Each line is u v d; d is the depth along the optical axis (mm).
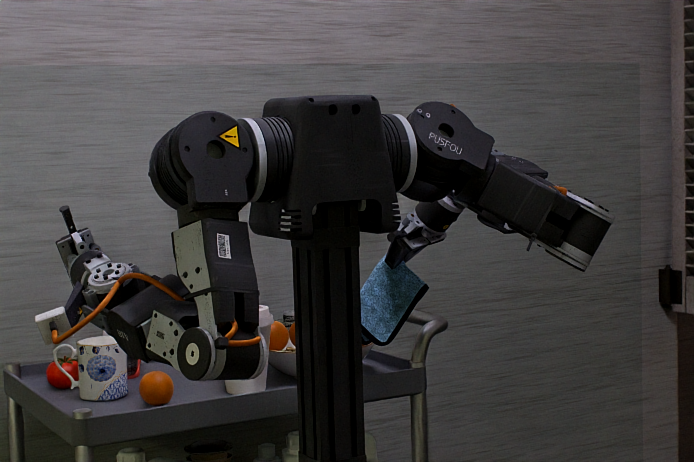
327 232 1399
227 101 2134
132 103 2049
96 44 2012
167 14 2069
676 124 2604
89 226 2026
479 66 2393
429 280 2369
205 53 2108
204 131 1313
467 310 2418
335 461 1425
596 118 2549
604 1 2538
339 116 1365
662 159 2648
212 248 1286
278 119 1380
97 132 2023
